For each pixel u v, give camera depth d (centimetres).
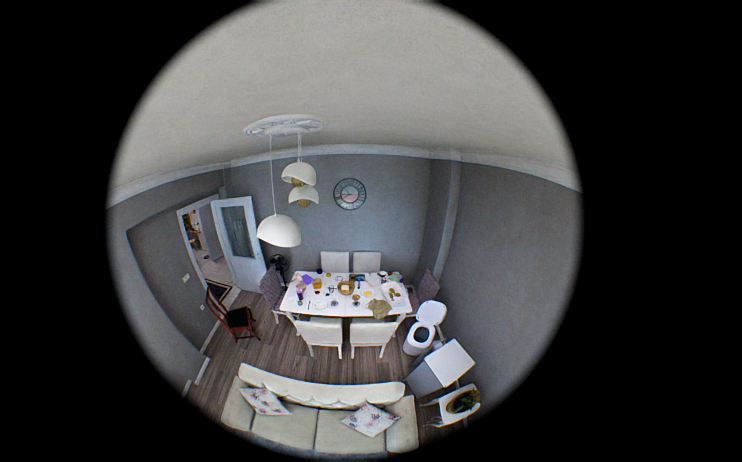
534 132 21.6
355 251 285.9
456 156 165.9
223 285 302.4
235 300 268.0
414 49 15.9
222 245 269.1
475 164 142.3
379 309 179.8
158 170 72.8
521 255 75.8
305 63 24.0
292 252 300.0
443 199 204.6
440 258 221.5
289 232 98.6
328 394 76.4
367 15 8.0
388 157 235.3
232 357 144.0
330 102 54.8
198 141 61.5
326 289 225.4
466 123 55.5
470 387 57.5
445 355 97.9
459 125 62.7
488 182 123.9
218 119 44.3
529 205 67.2
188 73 8.9
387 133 125.4
